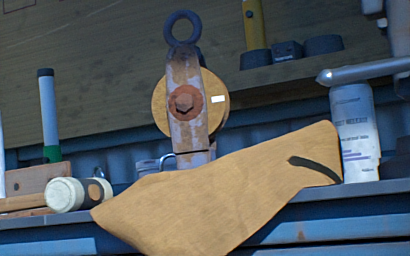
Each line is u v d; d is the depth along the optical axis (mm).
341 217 582
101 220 631
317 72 1133
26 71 1588
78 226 723
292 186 577
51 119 1371
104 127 1472
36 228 752
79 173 1605
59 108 1535
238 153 620
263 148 615
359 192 546
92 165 1601
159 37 1408
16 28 1608
